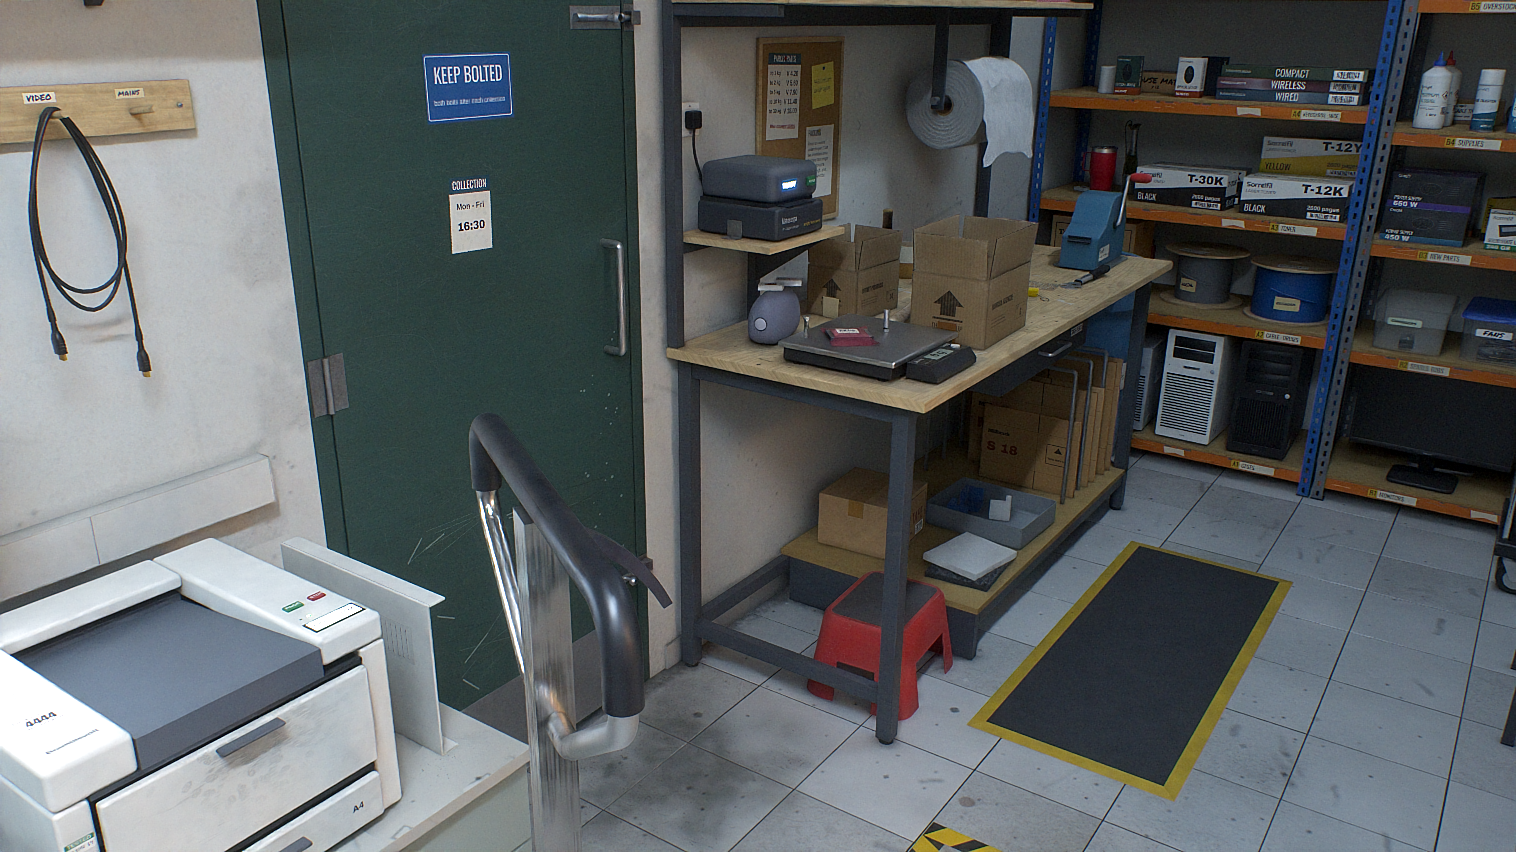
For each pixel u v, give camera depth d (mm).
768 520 3321
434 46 2026
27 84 1510
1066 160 4716
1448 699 2929
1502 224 3621
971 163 3966
